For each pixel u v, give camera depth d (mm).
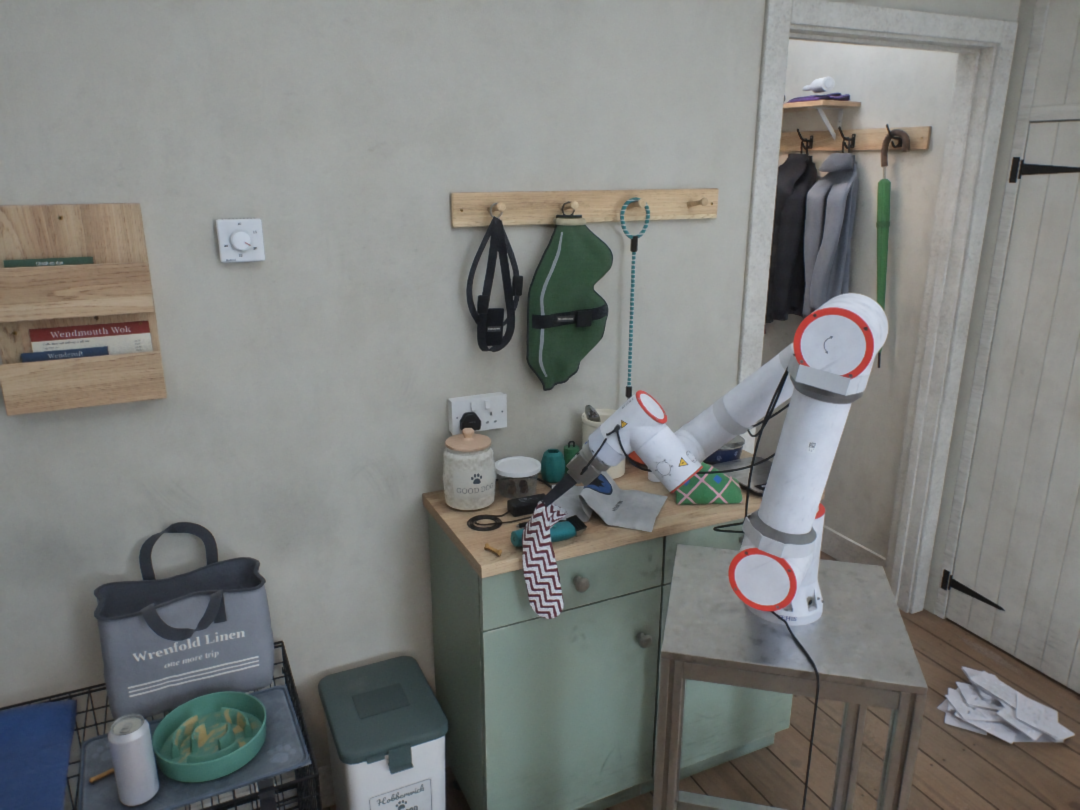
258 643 1703
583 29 1861
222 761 1473
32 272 1465
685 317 2207
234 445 1769
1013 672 2665
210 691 1689
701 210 2116
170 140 1560
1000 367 2646
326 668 2015
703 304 2222
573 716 1890
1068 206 2386
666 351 2210
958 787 2175
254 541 1847
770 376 1416
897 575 3016
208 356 1696
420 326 1882
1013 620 2716
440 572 1960
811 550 1338
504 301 1958
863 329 1161
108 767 1513
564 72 1869
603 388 2152
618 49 1912
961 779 2204
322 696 1898
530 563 1652
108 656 1583
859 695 1342
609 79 1923
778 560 1319
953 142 2600
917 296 2902
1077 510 2472
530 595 1673
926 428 2831
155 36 1504
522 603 1737
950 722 2417
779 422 3661
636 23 1914
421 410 1940
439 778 1833
